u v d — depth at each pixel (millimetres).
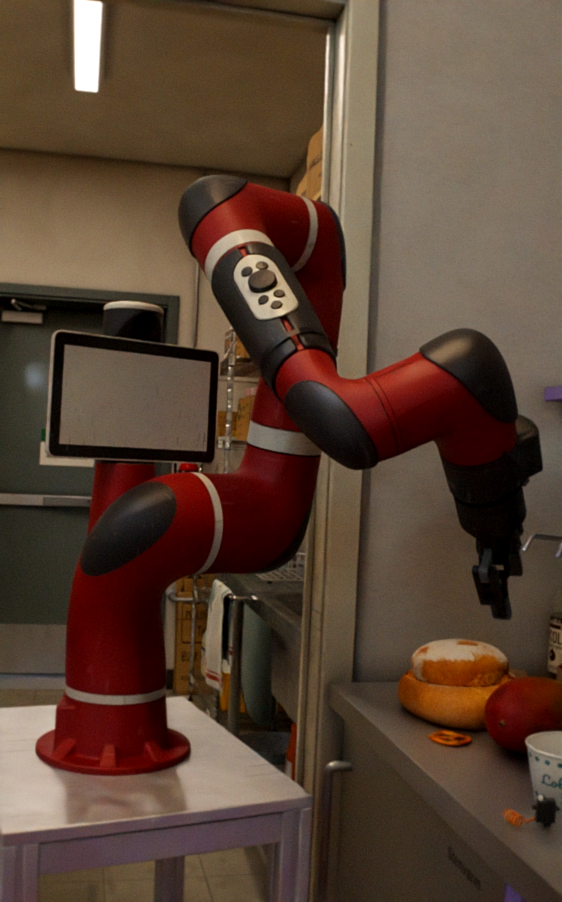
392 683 1520
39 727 1285
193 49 3485
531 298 1625
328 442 858
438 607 1574
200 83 3814
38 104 4102
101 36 3270
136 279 4881
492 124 1614
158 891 1463
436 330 1582
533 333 1625
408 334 1570
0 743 1201
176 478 1148
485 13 1617
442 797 1018
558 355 1636
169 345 1226
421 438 862
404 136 1575
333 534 1515
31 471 4986
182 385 1240
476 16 1612
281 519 1201
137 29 3327
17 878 924
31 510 4983
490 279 1607
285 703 2290
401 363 873
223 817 1021
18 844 919
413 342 1572
